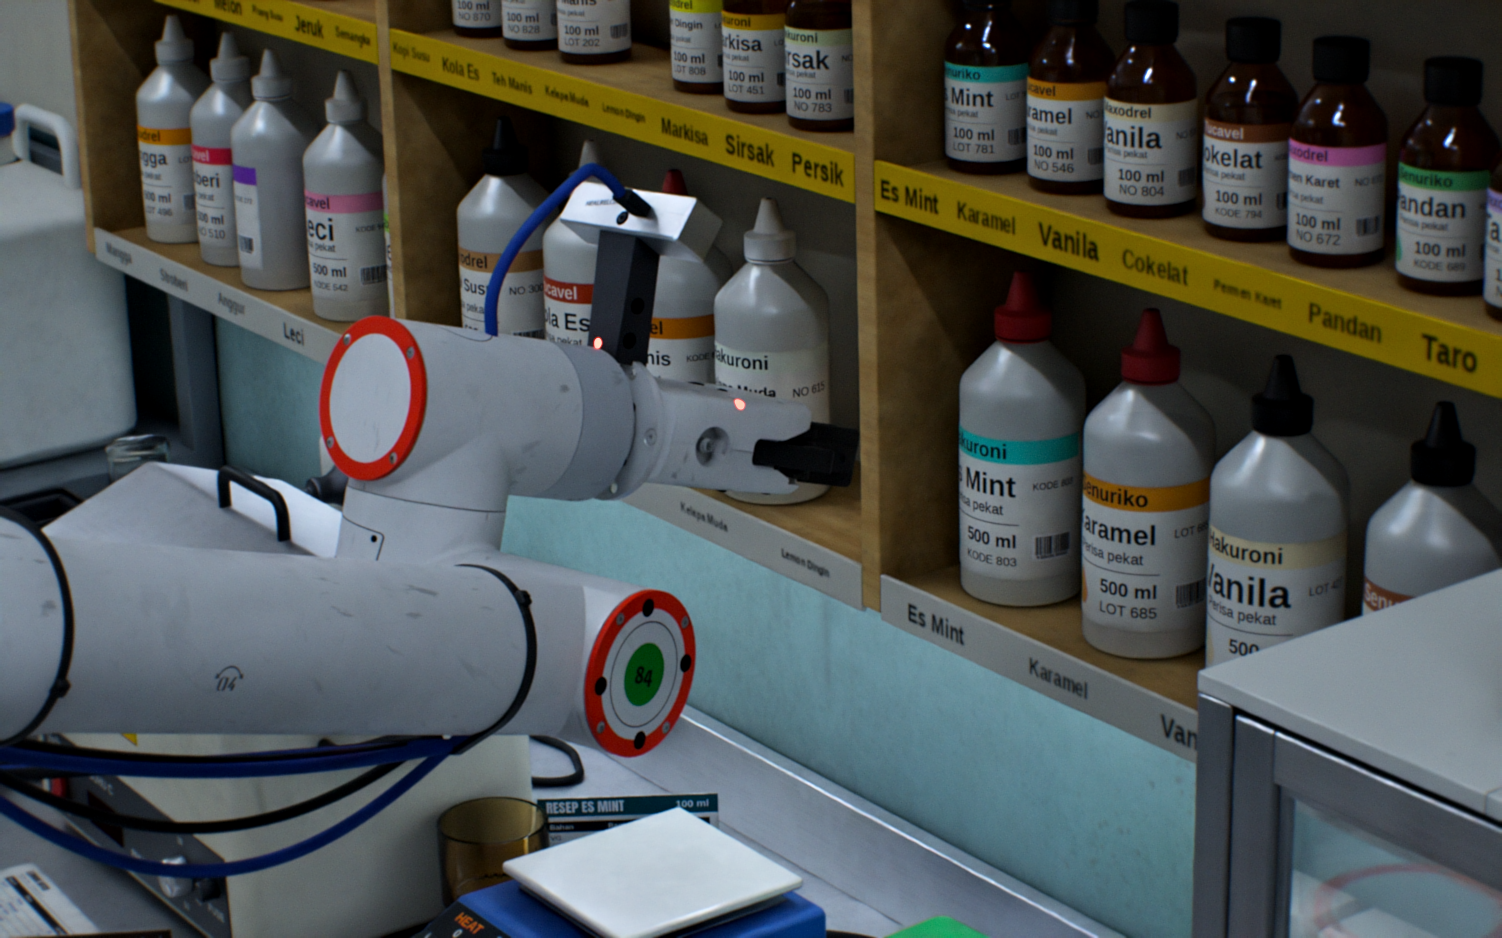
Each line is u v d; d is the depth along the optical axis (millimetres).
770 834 2265
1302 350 1722
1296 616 1635
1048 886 2034
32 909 2206
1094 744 1964
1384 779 1069
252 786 2038
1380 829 1075
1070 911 2009
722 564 2275
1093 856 1988
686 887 1997
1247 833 1133
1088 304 1864
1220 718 1133
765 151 1873
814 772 2233
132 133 2736
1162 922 1944
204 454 2936
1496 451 1618
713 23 1987
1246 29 1593
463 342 1519
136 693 1216
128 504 2280
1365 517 1709
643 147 2227
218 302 2552
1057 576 1825
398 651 1333
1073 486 1815
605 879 2011
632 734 1466
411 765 2104
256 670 1264
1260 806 1125
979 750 2065
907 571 1880
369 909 2113
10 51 3190
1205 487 1725
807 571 1930
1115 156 1669
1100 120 1714
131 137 2737
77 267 2878
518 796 2162
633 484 1602
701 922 1986
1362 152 1546
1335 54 1541
